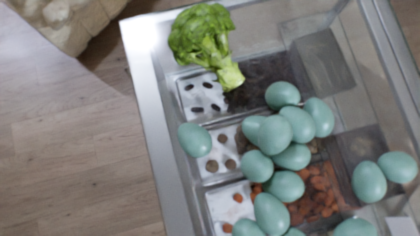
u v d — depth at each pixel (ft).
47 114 6.111
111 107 6.164
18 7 4.164
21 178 5.852
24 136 6.014
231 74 1.950
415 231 1.812
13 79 6.244
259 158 1.822
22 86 6.218
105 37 6.466
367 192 1.843
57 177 5.868
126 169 5.922
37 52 6.370
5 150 5.953
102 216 5.740
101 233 5.679
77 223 5.706
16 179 5.846
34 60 6.334
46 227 5.682
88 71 6.308
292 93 1.890
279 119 1.722
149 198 5.821
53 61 6.337
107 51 6.403
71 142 6.008
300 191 1.835
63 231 5.673
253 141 1.934
